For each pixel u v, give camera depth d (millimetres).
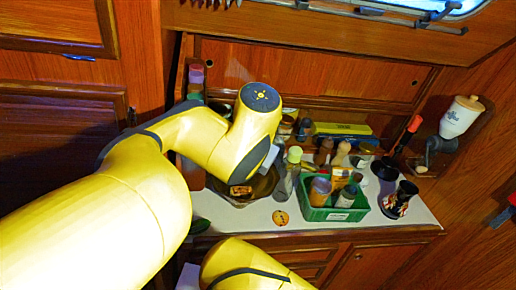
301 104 1077
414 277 1208
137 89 513
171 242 244
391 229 973
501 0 712
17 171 574
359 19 751
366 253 1070
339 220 991
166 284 1039
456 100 922
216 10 698
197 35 841
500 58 894
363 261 1115
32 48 421
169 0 576
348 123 1537
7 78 463
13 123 501
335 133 1389
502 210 875
